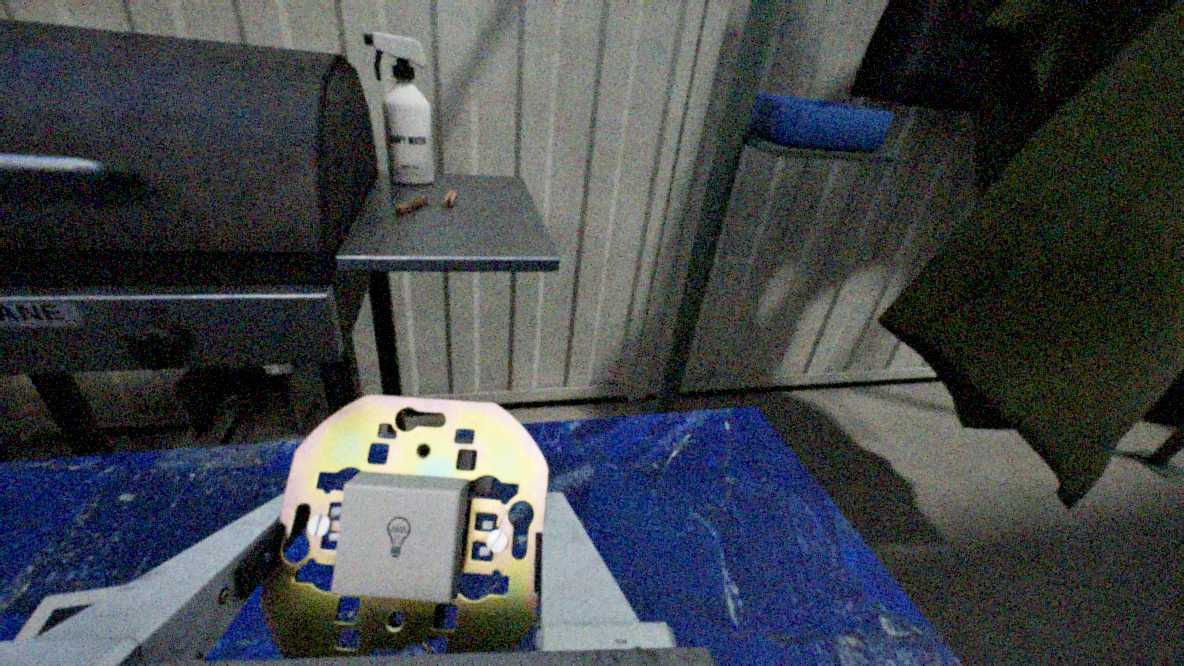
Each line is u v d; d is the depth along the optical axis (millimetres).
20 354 541
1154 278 893
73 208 518
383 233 681
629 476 513
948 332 1109
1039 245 1034
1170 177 849
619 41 1166
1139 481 1688
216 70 574
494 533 129
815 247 1604
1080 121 980
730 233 1517
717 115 1317
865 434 1757
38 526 404
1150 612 1258
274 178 553
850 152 765
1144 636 1200
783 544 459
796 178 1457
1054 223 1017
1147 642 1188
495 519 451
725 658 367
